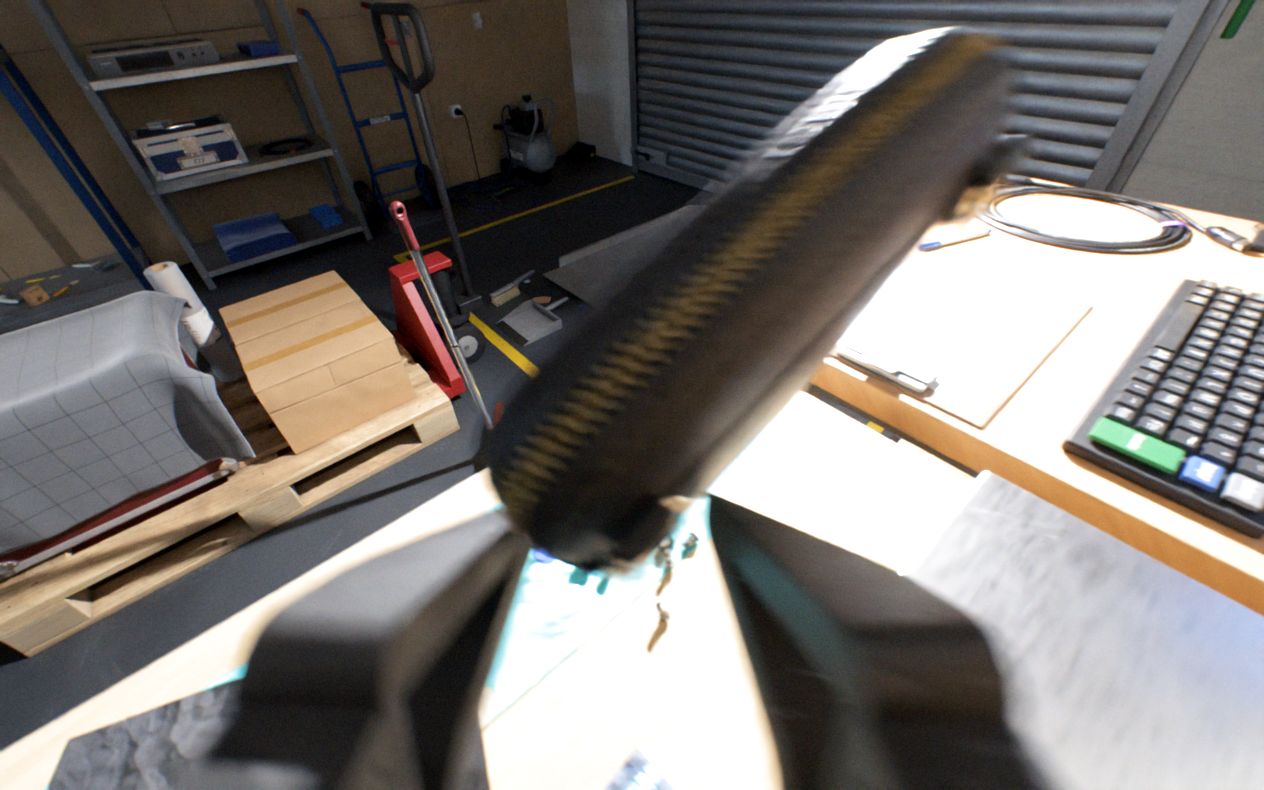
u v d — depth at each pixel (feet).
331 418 5.296
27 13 7.566
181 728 1.197
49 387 4.089
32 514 4.176
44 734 1.208
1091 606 1.153
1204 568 1.336
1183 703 1.002
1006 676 0.207
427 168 11.438
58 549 4.473
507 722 1.172
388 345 5.321
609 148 13.597
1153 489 1.458
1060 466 1.555
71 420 4.061
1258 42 5.141
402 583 0.261
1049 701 1.017
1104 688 1.029
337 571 0.271
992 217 2.857
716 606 1.351
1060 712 1.002
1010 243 2.665
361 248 10.233
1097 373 1.864
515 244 9.964
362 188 10.743
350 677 0.211
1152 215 2.781
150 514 4.998
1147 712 0.994
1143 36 5.578
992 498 1.386
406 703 0.311
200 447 4.798
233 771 0.189
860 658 0.210
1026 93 6.551
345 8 9.854
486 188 12.554
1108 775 0.924
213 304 8.791
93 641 4.337
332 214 10.402
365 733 0.203
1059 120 6.423
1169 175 6.007
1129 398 1.663
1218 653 1.066
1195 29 5.314
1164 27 5.463
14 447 3.915
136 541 4.530
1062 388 1.815
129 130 8.505
